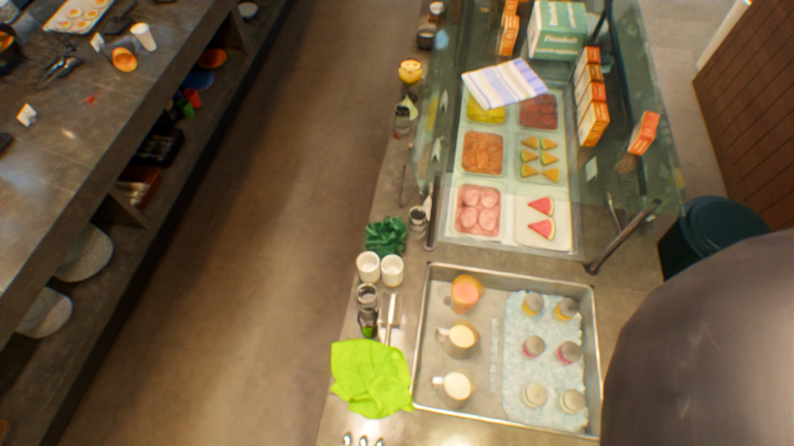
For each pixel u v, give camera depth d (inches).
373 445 46.46
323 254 99.74
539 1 54.38
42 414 64.56
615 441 9.41
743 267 9.27
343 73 135.35
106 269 77.57
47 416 65.50
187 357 86.62
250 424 79.94
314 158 115.88
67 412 79.10
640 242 60.67
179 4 92.67
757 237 10.60
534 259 59.07
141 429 79.39
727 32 123.15
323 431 47.19
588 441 46.81
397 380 48.91
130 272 79.14
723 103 116.83
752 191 101.39
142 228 82.07
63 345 70.01
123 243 80.55
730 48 117.20
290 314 91.70
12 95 76.54
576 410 48.02
